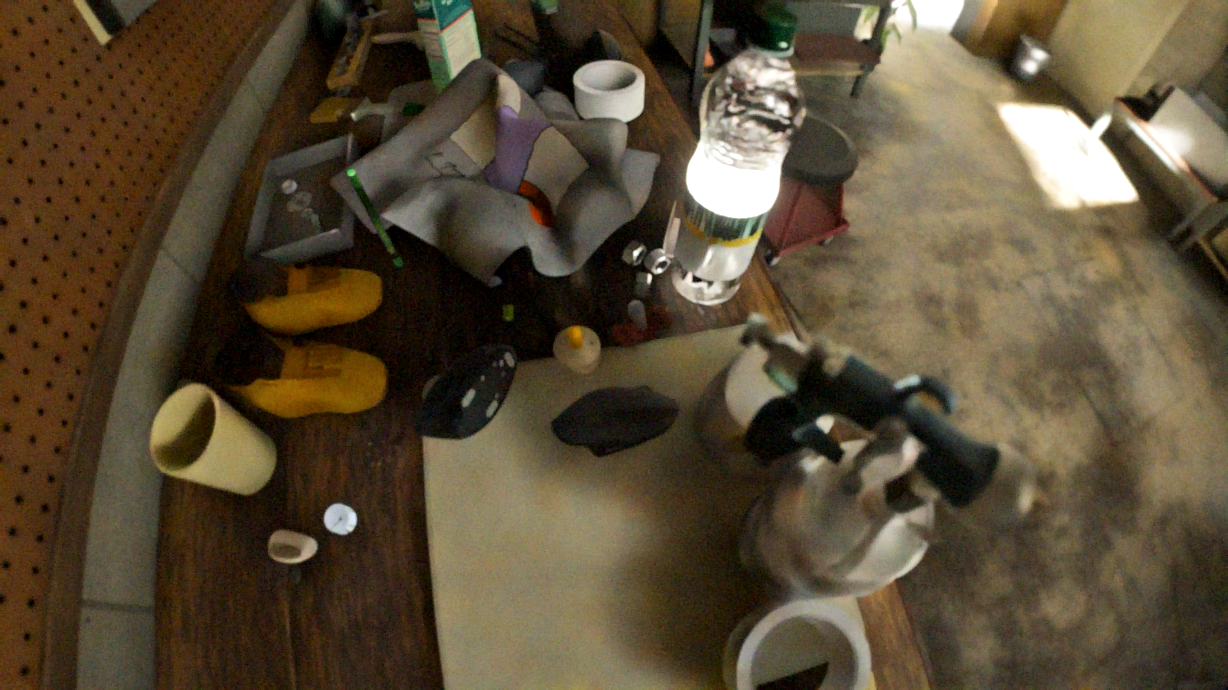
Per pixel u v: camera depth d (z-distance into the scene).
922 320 1.555
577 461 0.404
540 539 0.369
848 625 0.288
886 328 1.536
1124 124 2.306
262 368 0.368
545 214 0.549
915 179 1.961
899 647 0.318
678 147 0.631
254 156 0.646
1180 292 1.675
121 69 0.346
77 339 0.289
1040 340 1.513
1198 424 1.283
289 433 0.417
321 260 0.527
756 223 0.392
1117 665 0.875
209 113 0.514
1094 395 1.382
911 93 2.386
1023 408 1.366
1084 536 1.113
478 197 0.475
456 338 0.473
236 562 0.342
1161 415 1.319
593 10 0.877
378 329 0.477
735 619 0.335
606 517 0.379
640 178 0.585
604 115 0.643
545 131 0.490
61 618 0.197
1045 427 1.325
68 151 0.283
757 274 0.519
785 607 0.298
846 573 0.209
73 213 0.292
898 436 0.171
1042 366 1.452
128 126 0.366
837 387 0.180
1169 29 1.746
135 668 0.258
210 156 0.548
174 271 0.459
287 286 0.433
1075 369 1.443
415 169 0.570
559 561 0.359
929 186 1.942
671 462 0.405
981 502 0.148
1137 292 1.660
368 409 0.430
